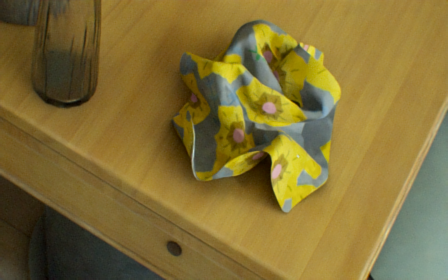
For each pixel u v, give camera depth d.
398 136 1.481
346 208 1.404
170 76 1.480
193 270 1.421
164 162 1.402
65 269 2.045
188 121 1.382
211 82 1.410
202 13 1.551
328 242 1.372
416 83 1.539
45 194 1.484
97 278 2.000
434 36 1.594
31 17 1.481
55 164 1.438
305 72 1.429
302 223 1.382
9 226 2.237
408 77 1.542
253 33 1.446
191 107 1.454
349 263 1.359
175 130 1.432
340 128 1.474
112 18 1.522
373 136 1.475
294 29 1.560
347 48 1.555
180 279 1.444
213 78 1.407
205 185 1.392
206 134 1.426
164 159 1.405
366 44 1.565
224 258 1.373
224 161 1.403
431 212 1.806
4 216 2.248
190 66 1.438
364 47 1.561
